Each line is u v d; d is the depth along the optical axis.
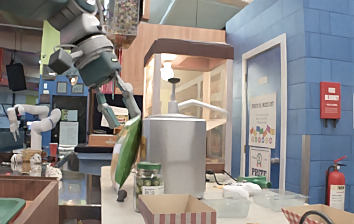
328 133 2.543
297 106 2.620
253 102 3.432
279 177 2.854
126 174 1.176
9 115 2.983
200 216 0.625
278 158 2.884
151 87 1.645
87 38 0.500
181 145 1.082
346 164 2.571
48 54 8.635
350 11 2.641
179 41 1.586
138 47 4.085
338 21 2.609
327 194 2.408
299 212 0.796
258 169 3.258
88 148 3.251
